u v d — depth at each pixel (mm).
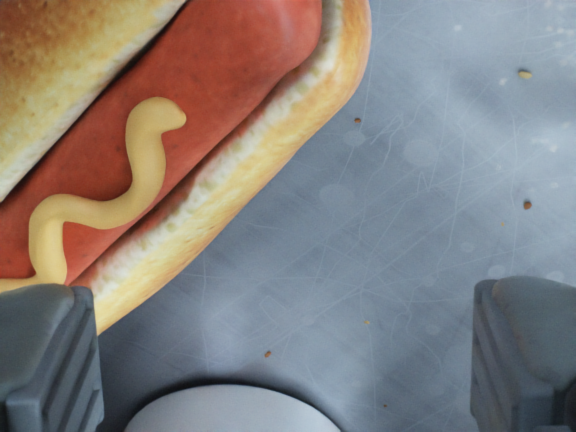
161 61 188
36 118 198
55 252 209
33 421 128
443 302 281
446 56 235
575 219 261
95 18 188
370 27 198
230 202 208
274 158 200
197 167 206
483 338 144
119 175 199
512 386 130
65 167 203
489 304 145
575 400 122
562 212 260
